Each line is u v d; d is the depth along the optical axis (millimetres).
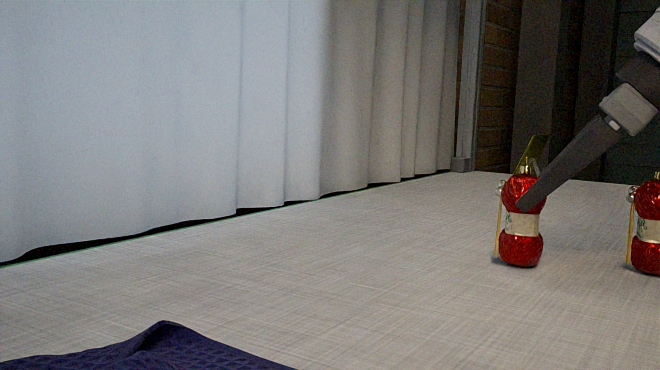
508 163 2314
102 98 692
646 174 2944
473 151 1581
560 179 594
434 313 496
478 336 451
